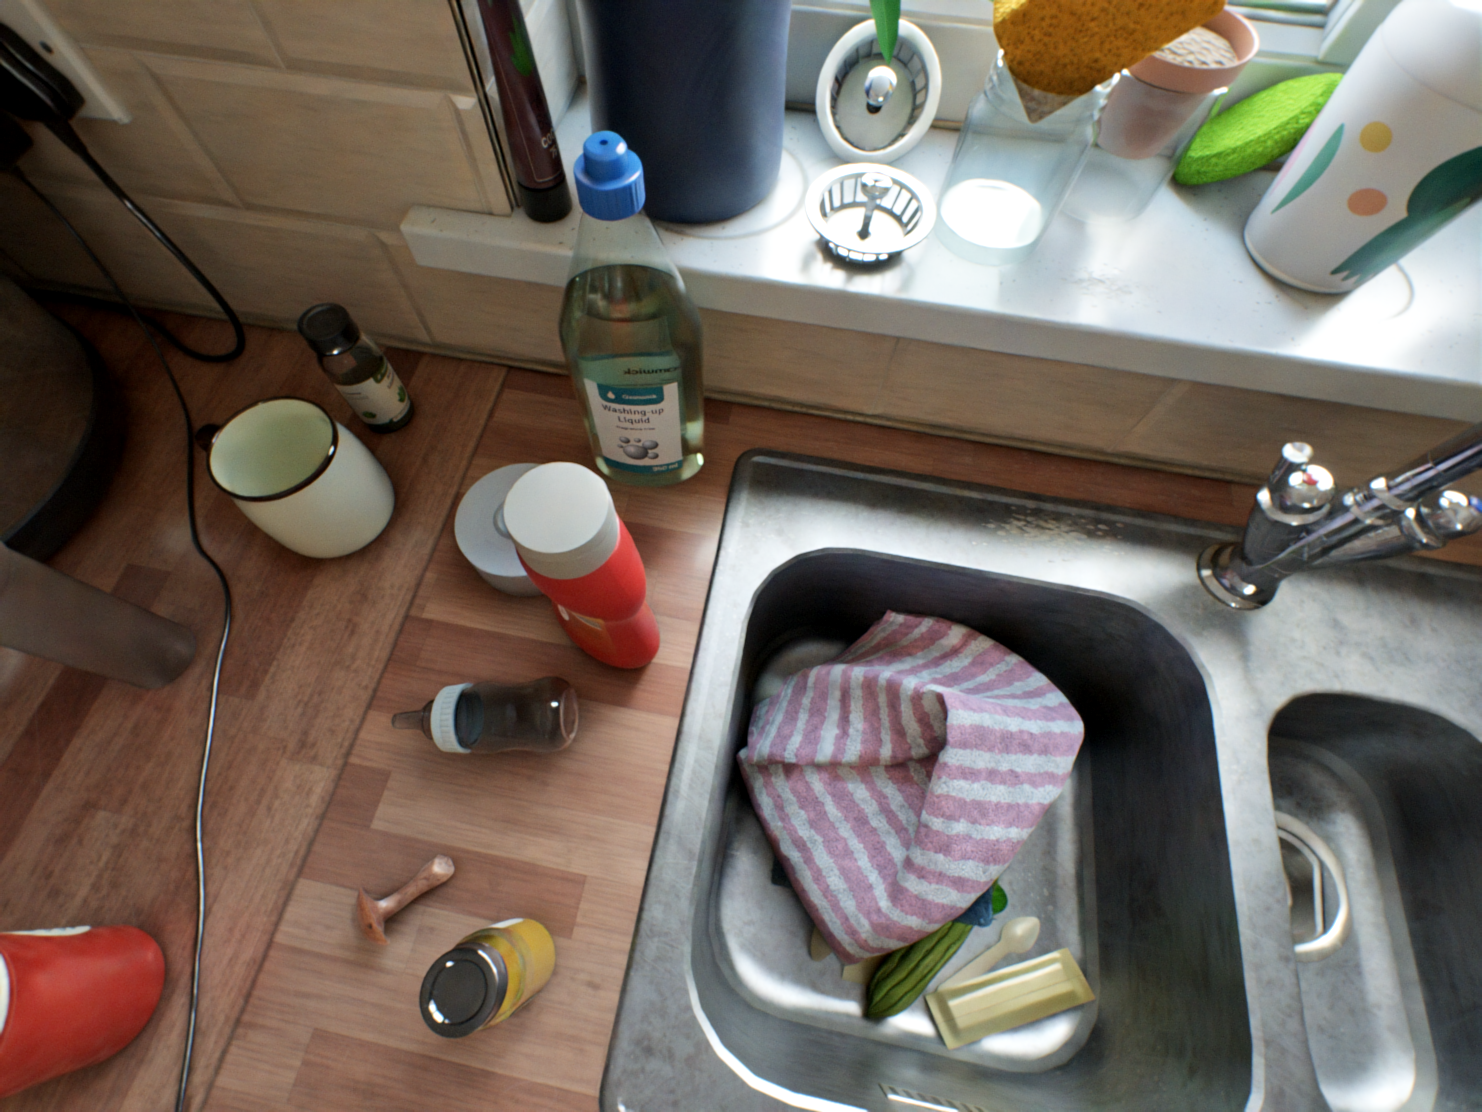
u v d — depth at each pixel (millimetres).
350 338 458
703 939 482
